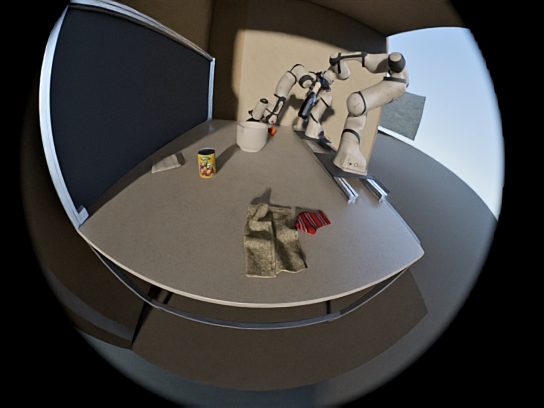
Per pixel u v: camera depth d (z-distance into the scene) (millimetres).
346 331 517
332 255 327
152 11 454
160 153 768
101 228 250
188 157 763
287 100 1774
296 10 1266
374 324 479
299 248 346
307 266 294
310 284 258
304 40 1445
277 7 1260
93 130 303
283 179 668
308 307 765
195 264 276
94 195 318
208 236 356
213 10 1259
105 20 157
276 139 1235
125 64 388
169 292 724
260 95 1754
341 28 1317
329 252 337
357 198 571
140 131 614
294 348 475
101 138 353
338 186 625
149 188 480
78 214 205
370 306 647
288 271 278
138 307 472
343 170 710
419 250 268
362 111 566
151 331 382
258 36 1444
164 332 425
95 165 329
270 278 273
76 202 217
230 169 699
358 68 1533
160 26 485
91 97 258
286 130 1604
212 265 284
